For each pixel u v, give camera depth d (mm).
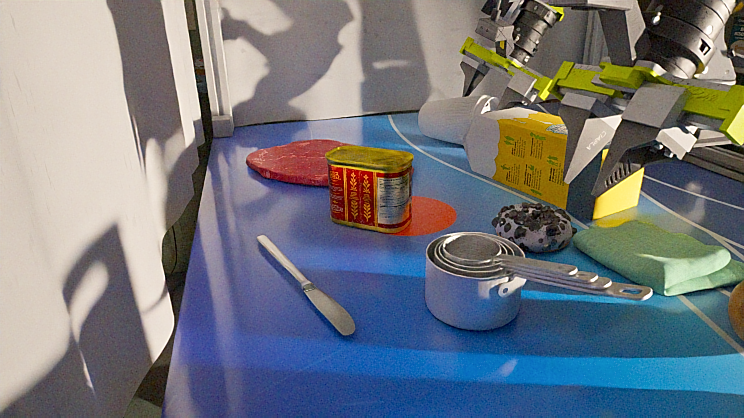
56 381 192
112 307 323
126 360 338
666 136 350
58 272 249
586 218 600
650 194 666
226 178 763
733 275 452
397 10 1086
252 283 481
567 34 1208
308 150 826
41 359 184
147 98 546
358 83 1111
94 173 306
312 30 1036
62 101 276
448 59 1145
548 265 369
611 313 422
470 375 358
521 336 397
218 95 1004
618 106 407
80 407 206
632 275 458
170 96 622
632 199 623
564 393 339
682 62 366
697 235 551
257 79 1062
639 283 455
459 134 860
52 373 189
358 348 389
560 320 415
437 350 384
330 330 411
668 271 439
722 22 369
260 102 1081
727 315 414
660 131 347
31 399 180
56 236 257
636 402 329
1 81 207
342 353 384
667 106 346
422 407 331
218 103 1009
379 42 1101
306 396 343
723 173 725
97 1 310
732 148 773
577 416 320
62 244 265
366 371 365
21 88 235
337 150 607
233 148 915
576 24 1196
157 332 383
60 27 274
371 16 1072
